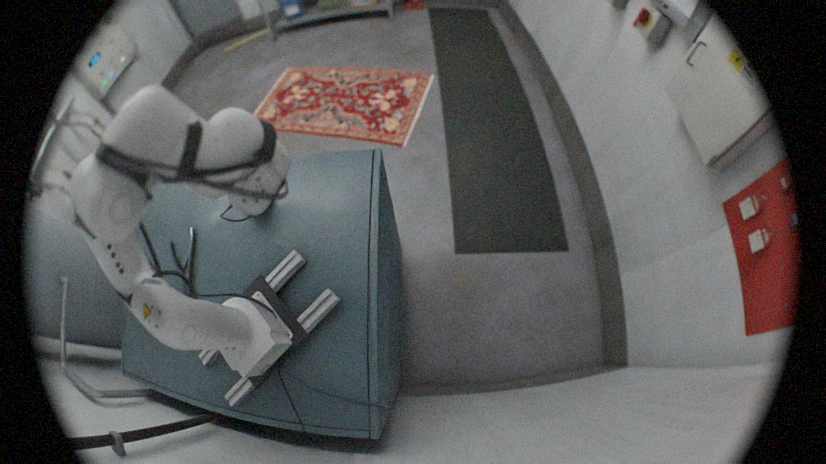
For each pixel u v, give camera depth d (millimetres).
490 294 1567
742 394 266
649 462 266
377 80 2089
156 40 1775
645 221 1089
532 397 982
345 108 1999
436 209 1727
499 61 2163
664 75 721
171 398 637
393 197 1759
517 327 1507
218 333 355
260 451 459
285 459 447
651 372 888
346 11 2310
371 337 556
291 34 2494
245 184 354
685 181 774
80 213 130
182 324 277
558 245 1634
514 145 1857
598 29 1067
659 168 934
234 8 2221
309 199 652
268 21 2182
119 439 210
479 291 1575
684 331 789
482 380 1430
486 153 1838
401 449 566
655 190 988
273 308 541
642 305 1114
